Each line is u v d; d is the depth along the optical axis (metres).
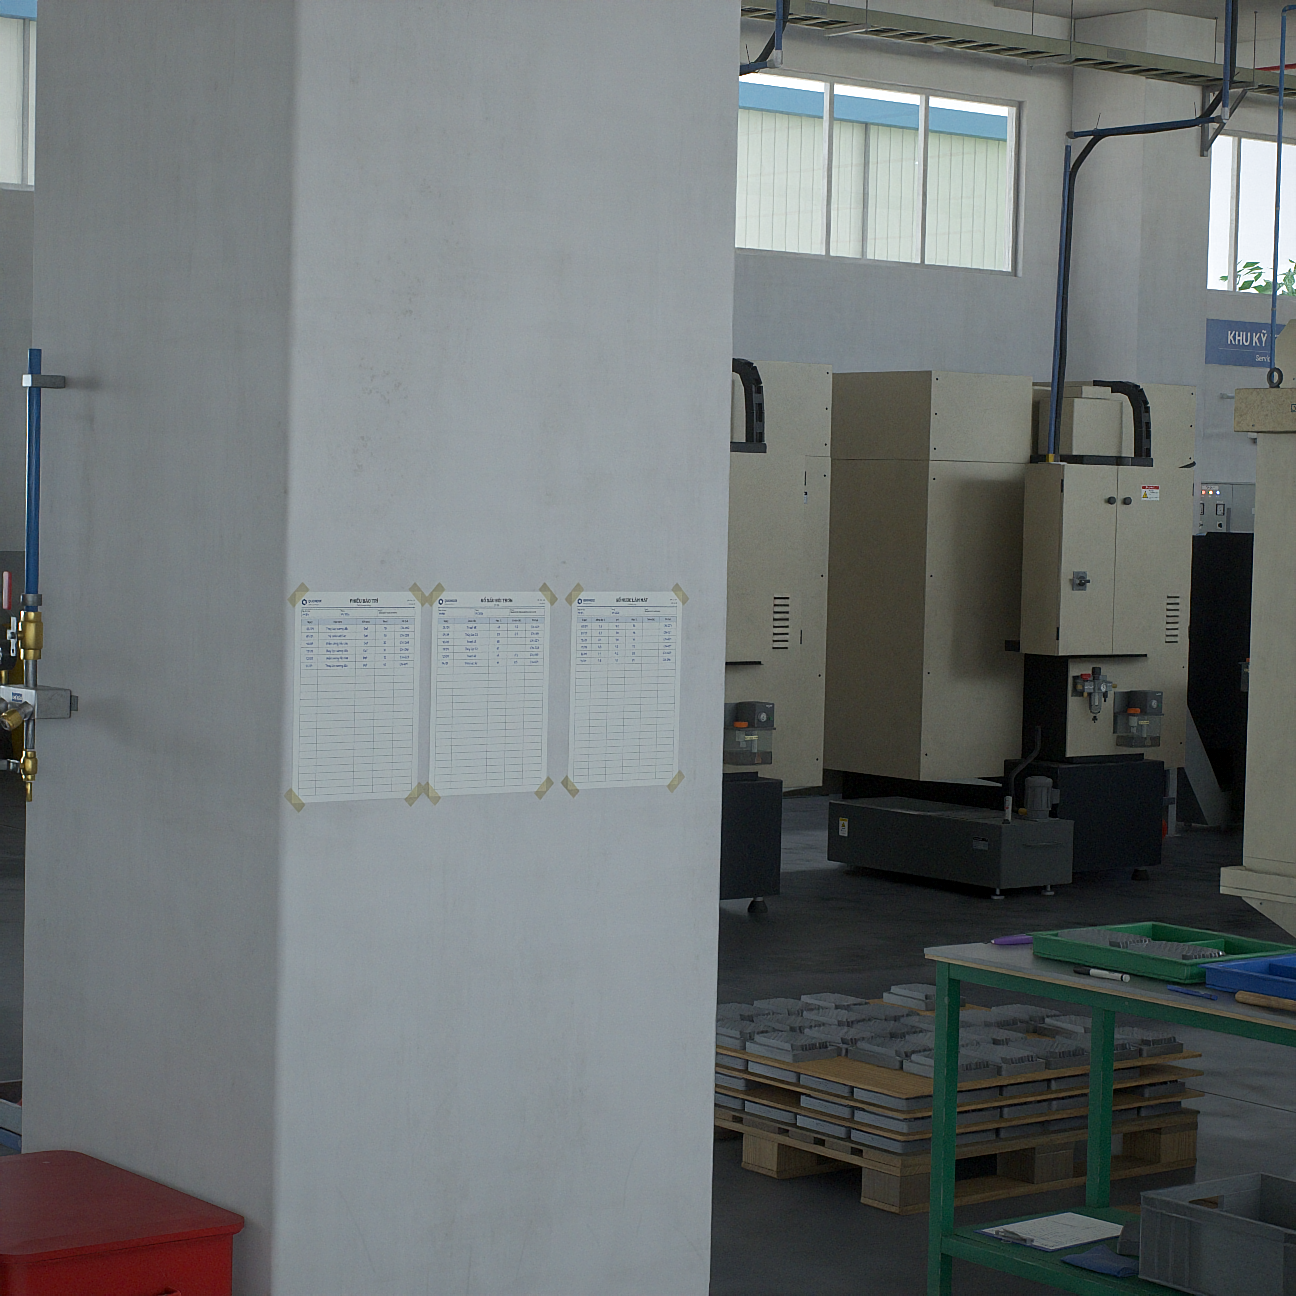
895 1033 8.324
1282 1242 6.185
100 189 4.705
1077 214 24.741
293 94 4.258
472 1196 4.542
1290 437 8.142
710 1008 4.802
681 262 4.684
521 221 4.498
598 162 4.578
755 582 12.822
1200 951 6.518
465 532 4.468
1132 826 14.637
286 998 4.326
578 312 4.571
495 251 4.473
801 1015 8.663
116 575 4.680
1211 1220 6.346
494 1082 4.555
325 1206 4.385
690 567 4.728
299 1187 4.356
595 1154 4.678
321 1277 4.387
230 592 4.409
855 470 14.596
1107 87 24.462
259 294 4.335
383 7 4.333
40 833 4.892
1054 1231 6.906
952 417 14.271
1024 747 14.657
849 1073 7.950
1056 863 14.080
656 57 4.633
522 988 4.577
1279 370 8.113
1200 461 24.769
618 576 4.644
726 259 4.738
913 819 14.323
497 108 4.461
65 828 4.824
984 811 14.468
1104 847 14.528
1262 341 26.317
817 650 13.839
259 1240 4.369
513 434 4.511
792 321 23.101
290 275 4.271
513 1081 4.576
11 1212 4.323
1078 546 13.982
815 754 13.866
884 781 15.266
